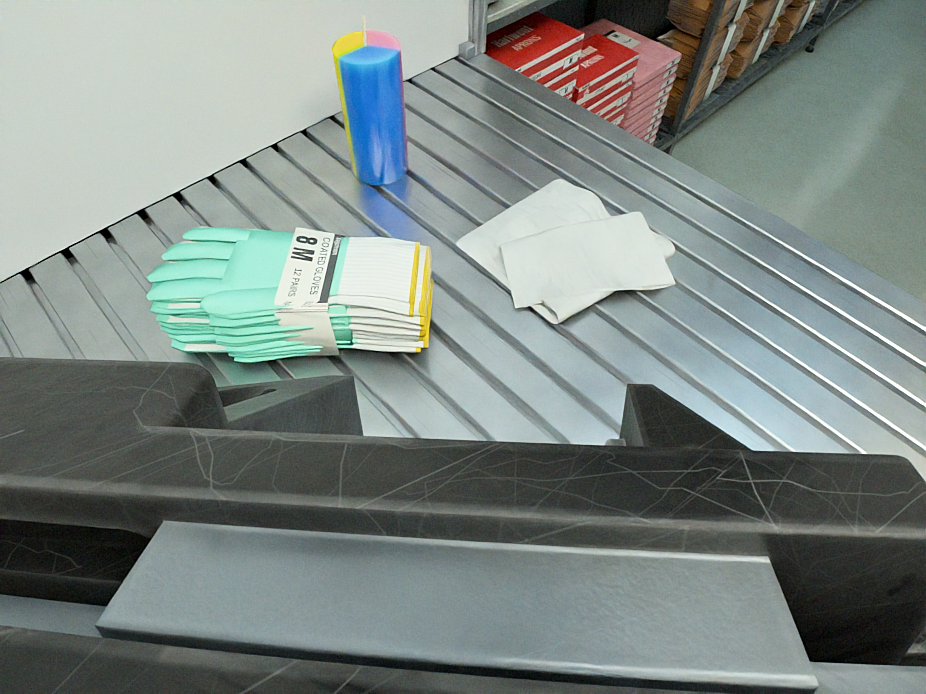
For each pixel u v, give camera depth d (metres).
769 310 0.588
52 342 0.547
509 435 0.495
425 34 0.785
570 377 0.529
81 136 0.561
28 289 0.586
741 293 0.589
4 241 0.569
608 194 0.675
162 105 0.599
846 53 2.537
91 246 0.621
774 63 2.253
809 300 0.585
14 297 0.579
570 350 0.546
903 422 0.504
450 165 0.708
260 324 0.489
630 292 0.596
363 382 0.529
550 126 0.751
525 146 0.726
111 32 0.523
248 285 0.487
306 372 0.530
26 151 0.534
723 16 1.685
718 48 1.849
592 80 1.378
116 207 0.632
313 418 0.079
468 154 0.716
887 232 1.864
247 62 0.635
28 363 0.053
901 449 0.489
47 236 0.597
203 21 0.575
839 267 0.612
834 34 2.638
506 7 1.001
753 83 2.371
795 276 0.603
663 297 0.585
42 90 0.513
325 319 0.486
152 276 0.500
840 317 0.580
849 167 2.058
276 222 0.644
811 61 2.487
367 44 0.578
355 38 0.585
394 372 0.531
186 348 0.528
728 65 2.029
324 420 0.083
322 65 0.704
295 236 0.521
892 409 0.511
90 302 0.576
